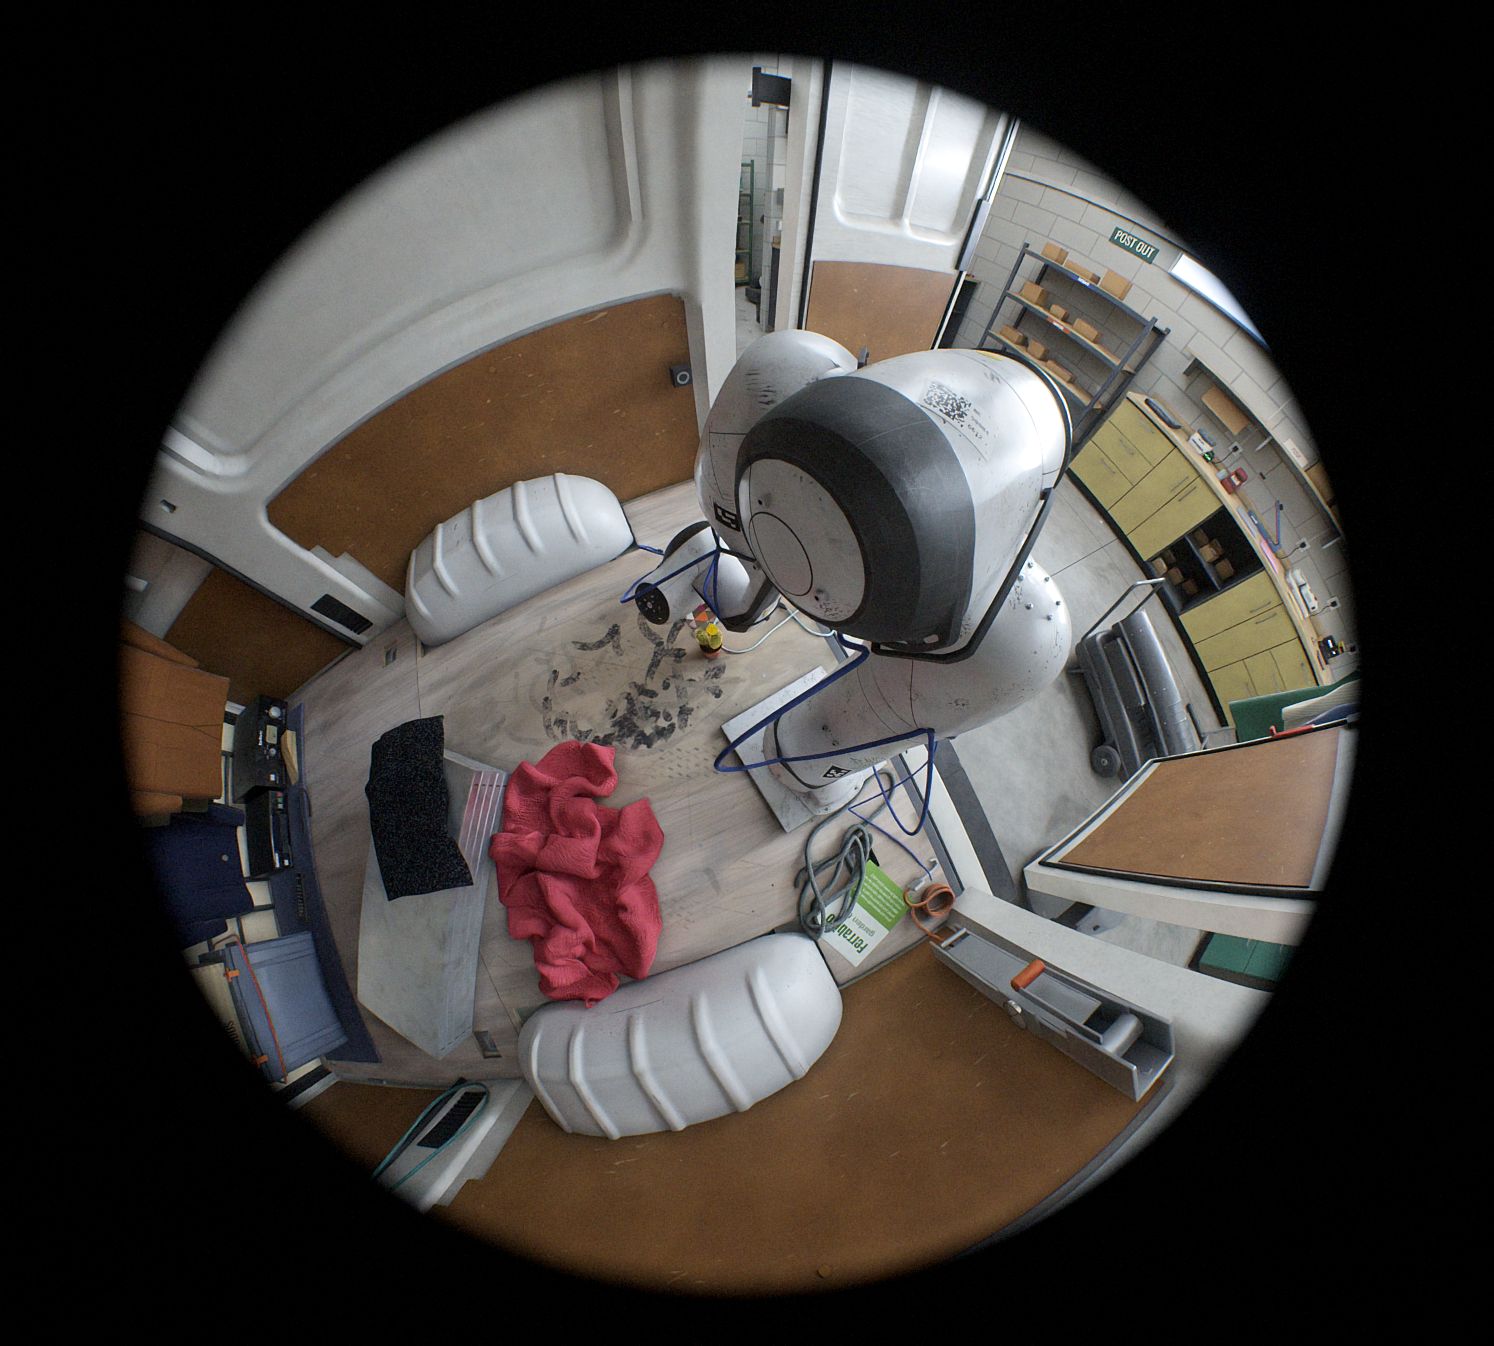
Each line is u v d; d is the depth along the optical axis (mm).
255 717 603
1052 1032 210
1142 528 1585
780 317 660
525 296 390
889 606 107
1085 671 1324
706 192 297
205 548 281
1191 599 1509
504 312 396
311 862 590
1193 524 1193
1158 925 972
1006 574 133
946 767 798
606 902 634
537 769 727
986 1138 159
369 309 253
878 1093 298
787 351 140
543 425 660
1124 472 1534
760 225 2668
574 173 223
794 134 235
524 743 752
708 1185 207
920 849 679
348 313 232
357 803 677
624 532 900
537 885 638
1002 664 140
